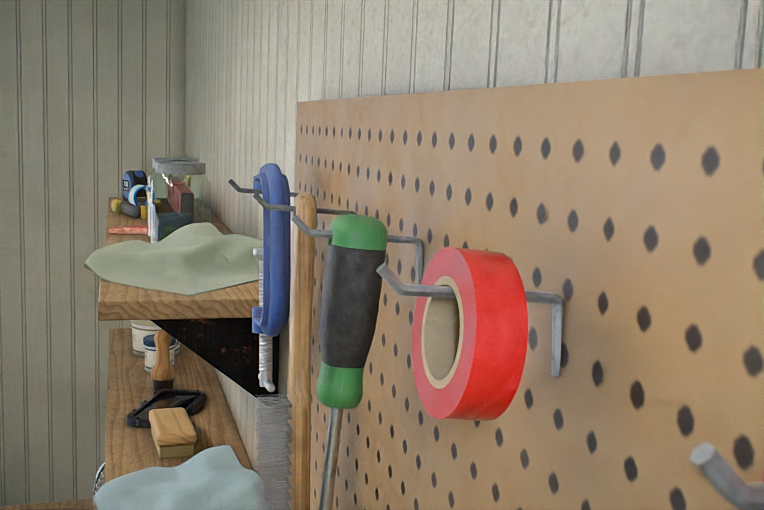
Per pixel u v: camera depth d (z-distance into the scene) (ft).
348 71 2.372
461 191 1.407
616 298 0.970
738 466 0.780
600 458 1.004
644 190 0.918
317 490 2.432
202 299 2.941
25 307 7.981
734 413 0.785
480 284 0.976
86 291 8.111
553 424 1.112
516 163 1.213
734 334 0.785
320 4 2.696
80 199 7.973
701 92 0.828
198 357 5.910
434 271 1.089
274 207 1.956
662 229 0.888
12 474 8.174
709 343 0.818
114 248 3.325
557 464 1.102
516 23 1.373
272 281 2.319
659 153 0.892
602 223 0.998
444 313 1.108
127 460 4.092
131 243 3.399
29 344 8.040
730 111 0.789
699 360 0.832
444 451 1.484
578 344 1.051
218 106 5.424
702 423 0.828
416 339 1.128
